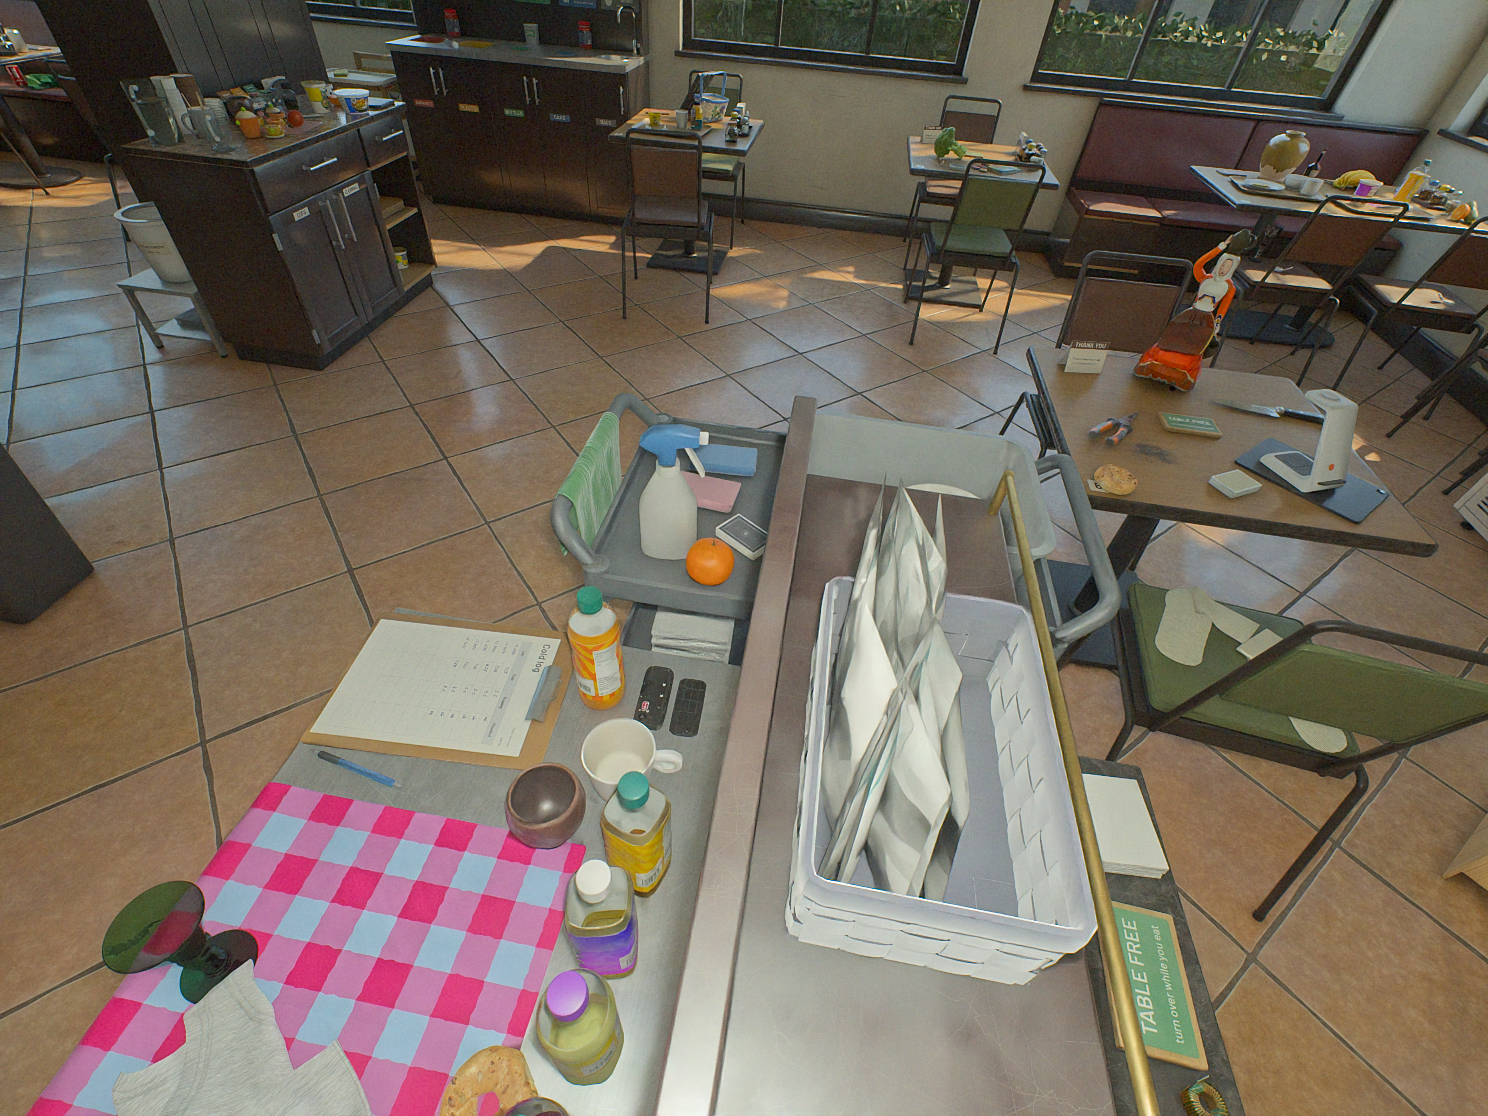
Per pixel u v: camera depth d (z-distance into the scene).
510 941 0.714
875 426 1.167
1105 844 0.731
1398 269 3.932
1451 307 3.094
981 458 1.172
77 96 3.454
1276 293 3.242
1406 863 1.640
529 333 3.385
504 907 0.738
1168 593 1.605
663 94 4.433
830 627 0.382
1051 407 1.722
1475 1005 1.422
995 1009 0.314
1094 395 1.778
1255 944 1.486
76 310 3.287
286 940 0.702
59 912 1.397
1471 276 2.913
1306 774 1.803
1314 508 1.466
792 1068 0.294
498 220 4.546
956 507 0.588
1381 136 3.916
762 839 0.366
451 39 4.234
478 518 2.356
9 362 2.912
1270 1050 1.343
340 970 0.685
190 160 2.415
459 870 0.763
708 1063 0.231
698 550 0.997
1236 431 1.685
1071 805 0.310
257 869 0.749
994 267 3.361
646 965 0.706
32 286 3.445
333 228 2.862
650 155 3.065
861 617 0.311
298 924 0.714
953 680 0.259
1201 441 1.641
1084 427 1.657
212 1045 0.633
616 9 4.138
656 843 0.672
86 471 2.418
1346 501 1.481
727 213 4.856
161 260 2.825
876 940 0.310
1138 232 4.095
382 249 3.197
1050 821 0.323
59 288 3.447
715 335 3.487
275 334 2.889
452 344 3.256
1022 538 0.496
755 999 0.312
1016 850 0.358
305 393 2.870
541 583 2.149
